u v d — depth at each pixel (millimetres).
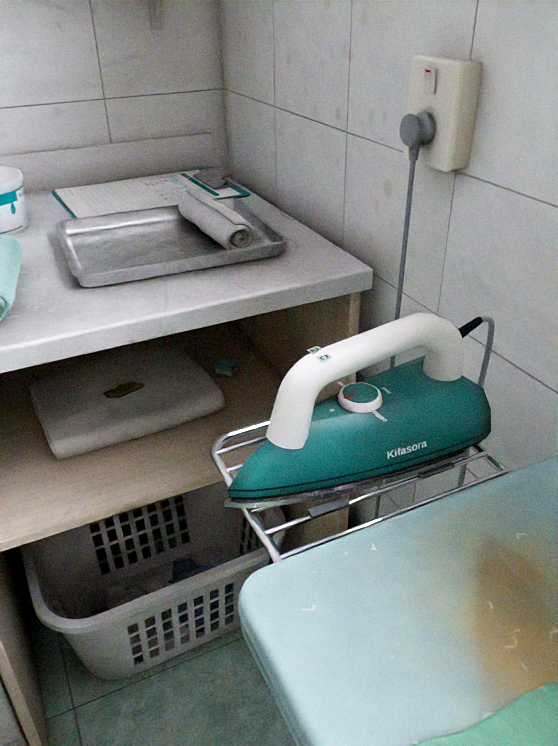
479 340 787
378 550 510
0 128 1187
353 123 923
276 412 559
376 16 817
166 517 1739
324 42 941
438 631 446
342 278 878
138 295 831
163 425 1099
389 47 808
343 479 589
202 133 1346
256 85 1184
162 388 1153
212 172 1278
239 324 1428
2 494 984
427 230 828
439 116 708
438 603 466
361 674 420
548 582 480
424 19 738
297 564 499
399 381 634
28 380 1262
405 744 381
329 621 455
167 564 1595
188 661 1372
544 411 715
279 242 917
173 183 1263
